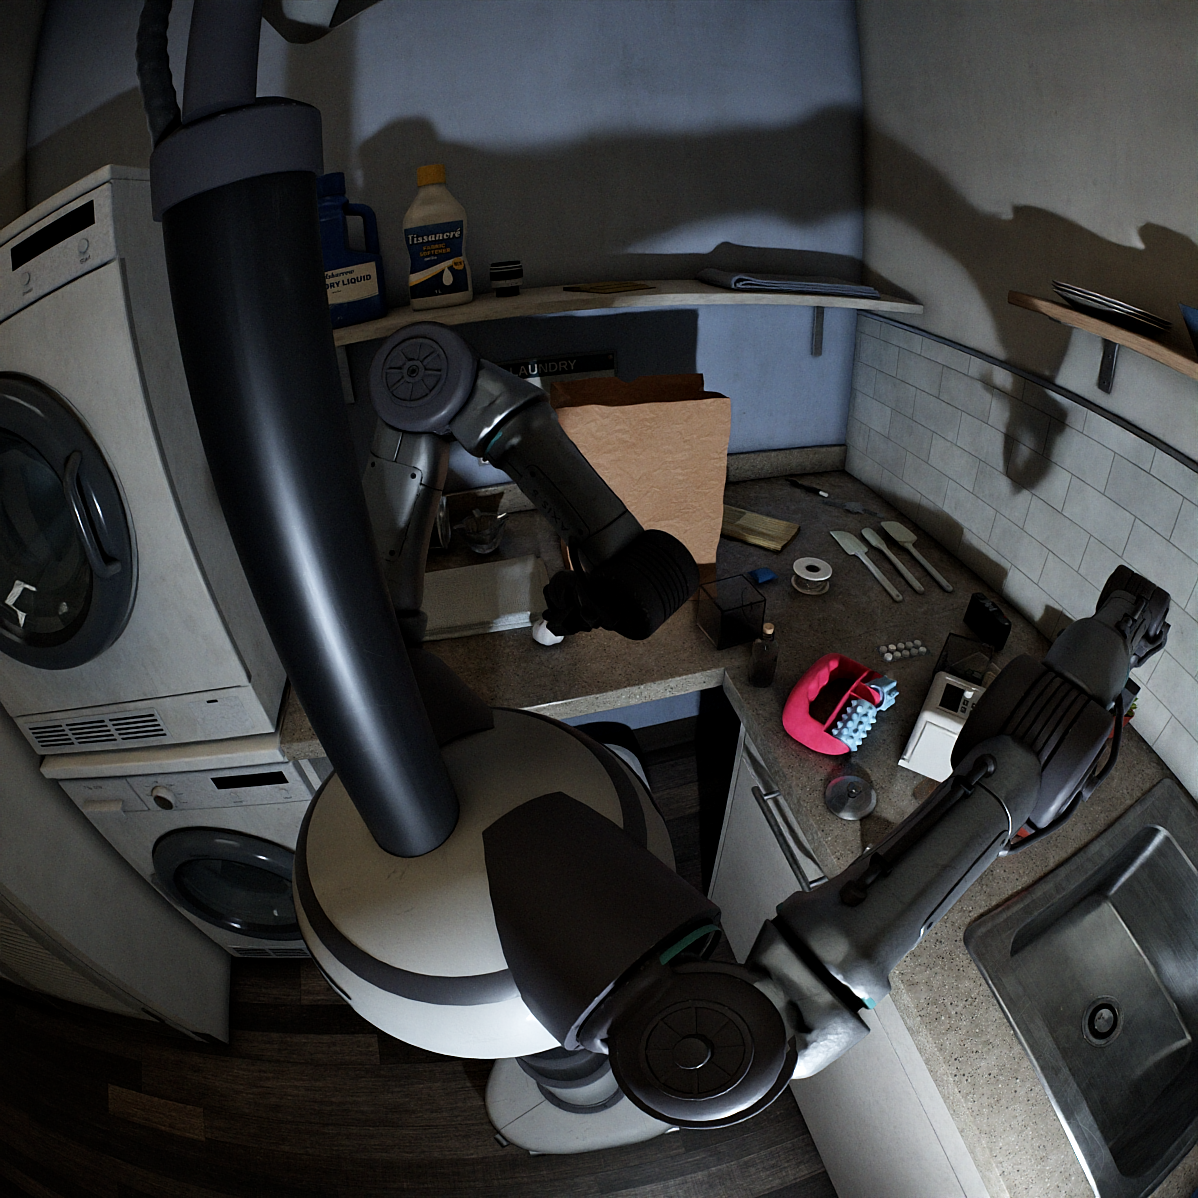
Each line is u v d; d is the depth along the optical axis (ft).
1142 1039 1.219
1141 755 2.079
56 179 1.893
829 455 4.765
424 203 2.673
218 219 0.365
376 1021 0.803
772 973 0.695
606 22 2.563
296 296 0.457
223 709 2.469
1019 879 1.739
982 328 2.962
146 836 2.808
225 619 2.292
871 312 4.016
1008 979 1.399
